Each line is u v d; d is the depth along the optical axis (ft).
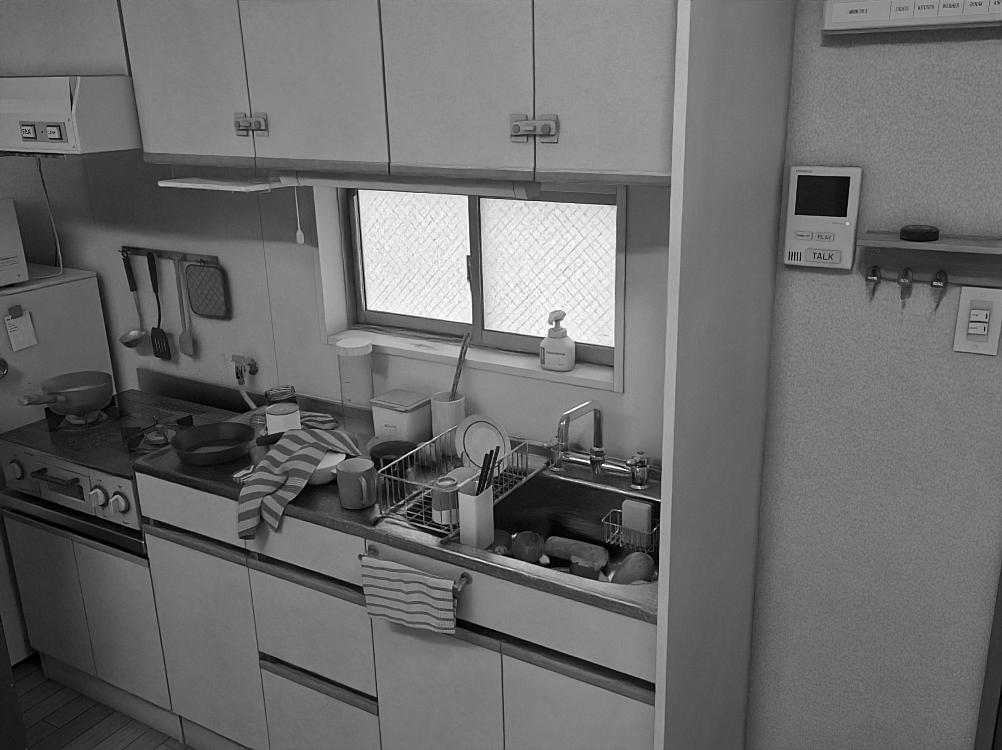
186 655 7.790
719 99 4.579
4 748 7.519
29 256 10.200
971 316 5.419
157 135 6.948
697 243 4.611
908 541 6.043
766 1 4.984
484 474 5.947
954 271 5.413
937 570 6.000
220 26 6.323
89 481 7.863
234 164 6.615
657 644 5.150
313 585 6.668
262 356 8.722
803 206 5.701
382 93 5.791
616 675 5.645
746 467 6.041
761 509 6.516
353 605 6.515
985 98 5.128
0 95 7.042
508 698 5.983
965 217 5.340
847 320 5.841
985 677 5.998
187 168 8.521
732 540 5.998
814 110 5.593
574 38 5.038
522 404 7.318
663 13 4.754
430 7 5.444
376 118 5.869
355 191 8.086
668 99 4.865
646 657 5.317
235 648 7.398
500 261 7.433
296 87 6.133
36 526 8.451
